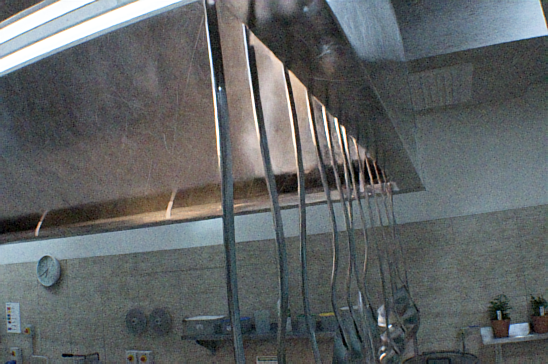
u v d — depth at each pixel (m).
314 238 3.233
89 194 1.497
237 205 1.351
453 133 2.981
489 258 2.790
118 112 1.204
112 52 1.061
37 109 1.233
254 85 0.333
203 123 1.195
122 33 1.018
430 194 2.988
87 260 3.962
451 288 2.853
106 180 1.428
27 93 1.192
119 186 1.441
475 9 1.384
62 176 1.445
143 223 1.467
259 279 3.343
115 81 1.126
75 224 1.679
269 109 1.132
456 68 1.499
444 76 1.539
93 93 1.165
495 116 2.891
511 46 1.369
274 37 0.339
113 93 1.157
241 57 1.030
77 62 1.094
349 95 0.474
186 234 3.625
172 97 1.143
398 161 0.826
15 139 1.341
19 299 4.241
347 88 0.454
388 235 3.048
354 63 0.396
